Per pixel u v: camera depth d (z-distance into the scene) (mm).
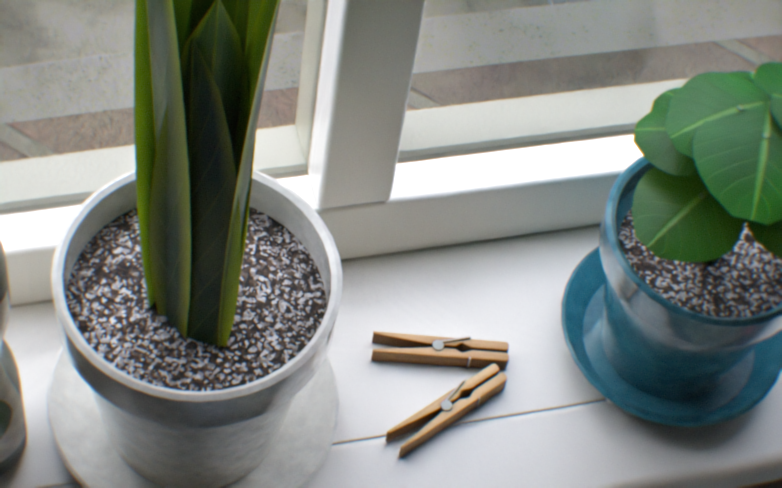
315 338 809
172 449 848
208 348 824
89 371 801
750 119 809
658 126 851
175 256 779
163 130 710
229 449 855
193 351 822
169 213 757
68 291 837
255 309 838
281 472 910
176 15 701
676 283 902
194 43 656
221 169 715
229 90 689
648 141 848
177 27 706
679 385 941
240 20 681
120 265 845
